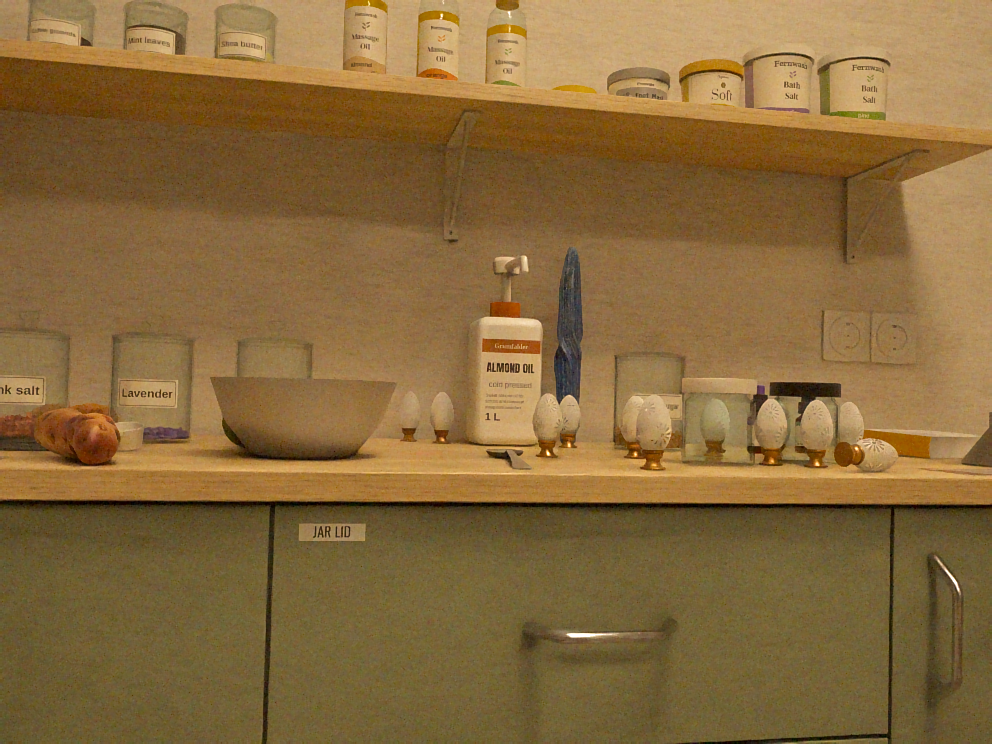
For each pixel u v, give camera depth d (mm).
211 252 1307
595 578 781
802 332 1479
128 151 1289
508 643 765
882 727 829
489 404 1188
